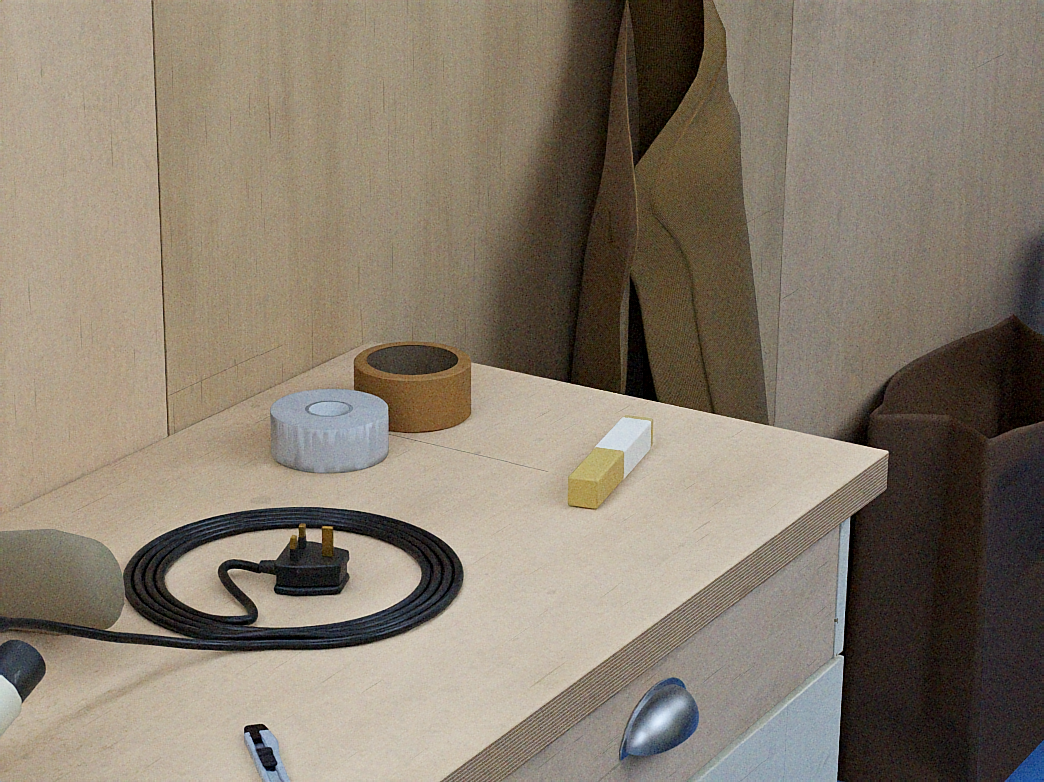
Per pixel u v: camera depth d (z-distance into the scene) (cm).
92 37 205.2
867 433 355.2
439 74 248.4
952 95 358.7
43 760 168.2
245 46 222.1
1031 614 362.2
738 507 208.8
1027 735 364.1
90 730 172.1
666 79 281.5
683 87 281.7
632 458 215.4
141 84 211.3
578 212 276.2
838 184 331.8
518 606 190.8
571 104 270.7
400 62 242.5
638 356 293.9
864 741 354.1
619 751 193.6
